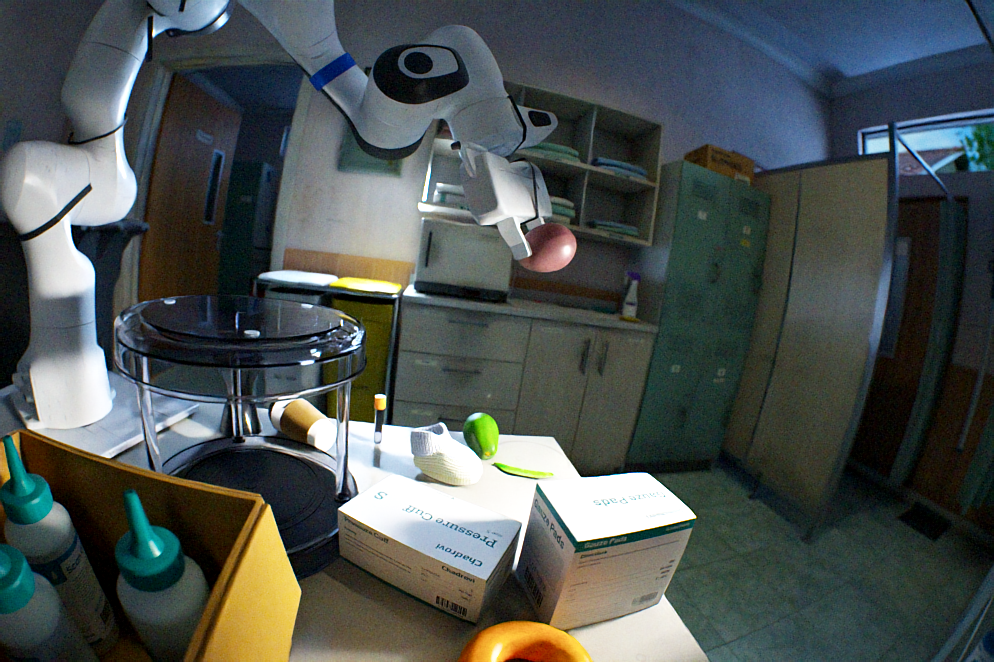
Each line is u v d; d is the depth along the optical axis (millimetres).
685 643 247
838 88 2252
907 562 992
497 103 418
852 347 1343
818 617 863
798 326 1691
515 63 1964
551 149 1807
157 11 291
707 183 1787
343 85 447
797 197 1721
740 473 2111
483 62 414
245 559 138
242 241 3960
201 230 2559
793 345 1712
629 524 274
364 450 540
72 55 1225
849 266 1389
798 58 2180
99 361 390
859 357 1297
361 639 230
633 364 1836
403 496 350
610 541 259
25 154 204
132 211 1713
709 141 2246
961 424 1255
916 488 1481
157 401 477
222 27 1594
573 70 2025
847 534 1344
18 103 924
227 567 128
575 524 270
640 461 1981
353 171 1902
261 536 163
